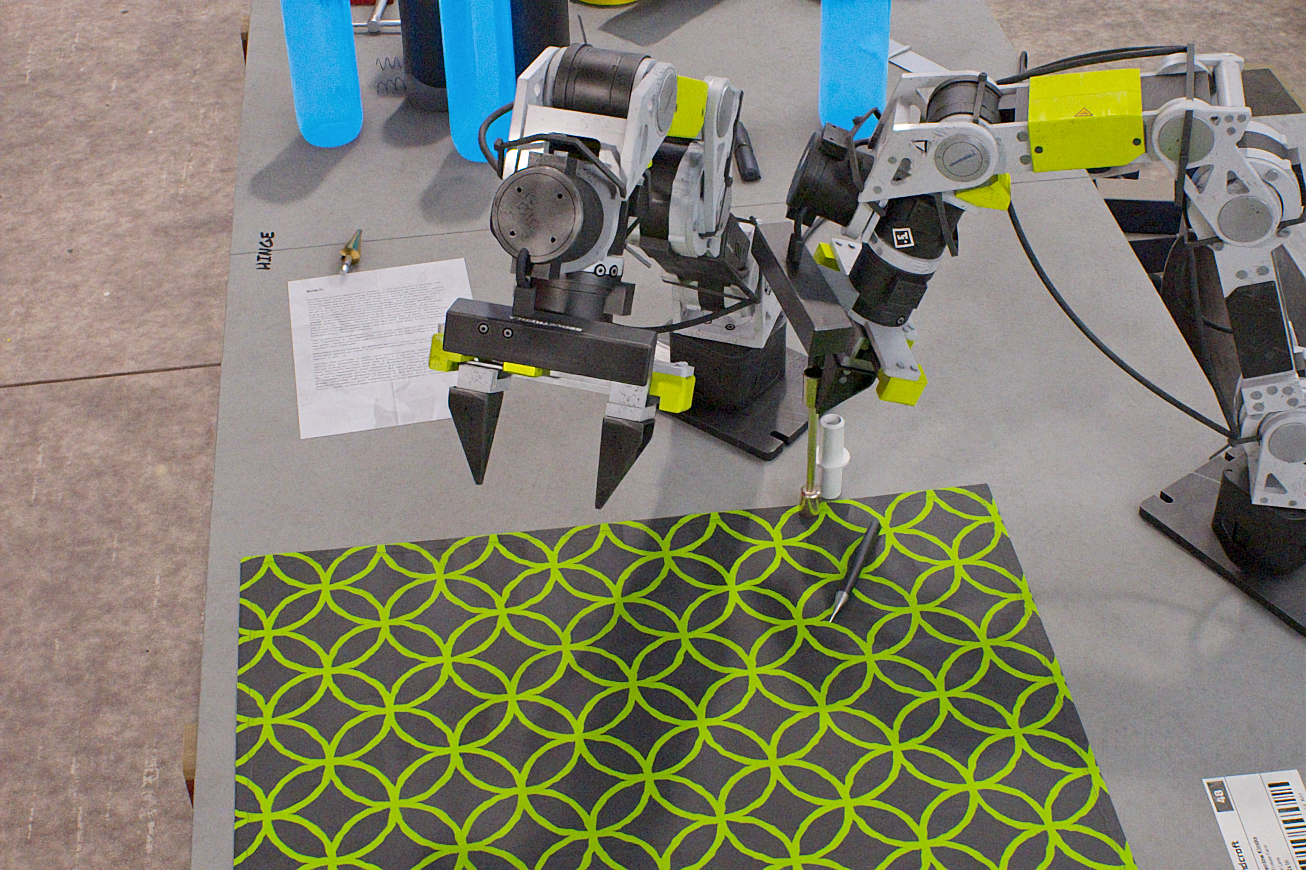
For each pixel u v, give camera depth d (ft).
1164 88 4.174
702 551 4.910
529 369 3.905
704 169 4.372
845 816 4.224
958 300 5.740
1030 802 4.236
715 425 5.258
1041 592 4.763
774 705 4.491
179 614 8.449
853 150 4.324
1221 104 4.073
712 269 4.815
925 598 4.755
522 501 5.081
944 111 4.232
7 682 8.136
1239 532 4.804
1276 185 4.149
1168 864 4.090
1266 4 12.797
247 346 5.648
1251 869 4.067
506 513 5.045
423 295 5.824
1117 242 5.966
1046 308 5.699
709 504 5.053
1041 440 5.223
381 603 4.788
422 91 6.636
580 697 4.524
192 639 8.325
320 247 6.047
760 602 4.760
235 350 5.634
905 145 4.226
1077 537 4.916
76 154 11.592
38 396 9.708
